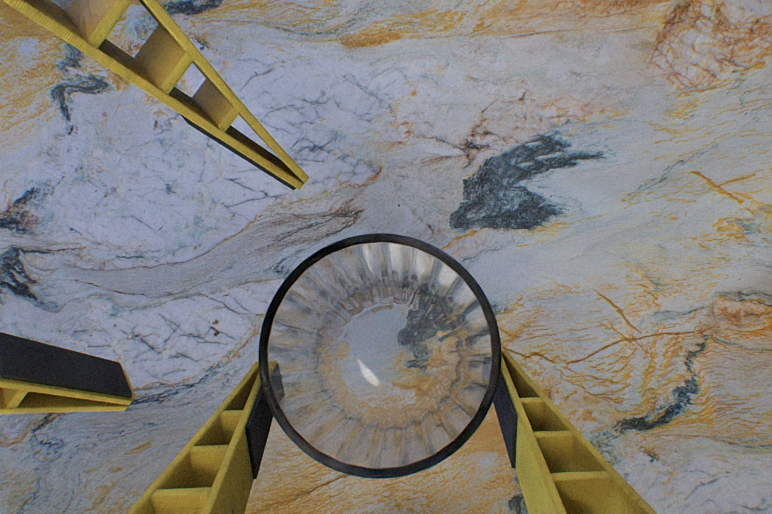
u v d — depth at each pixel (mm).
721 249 365
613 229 363
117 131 355
